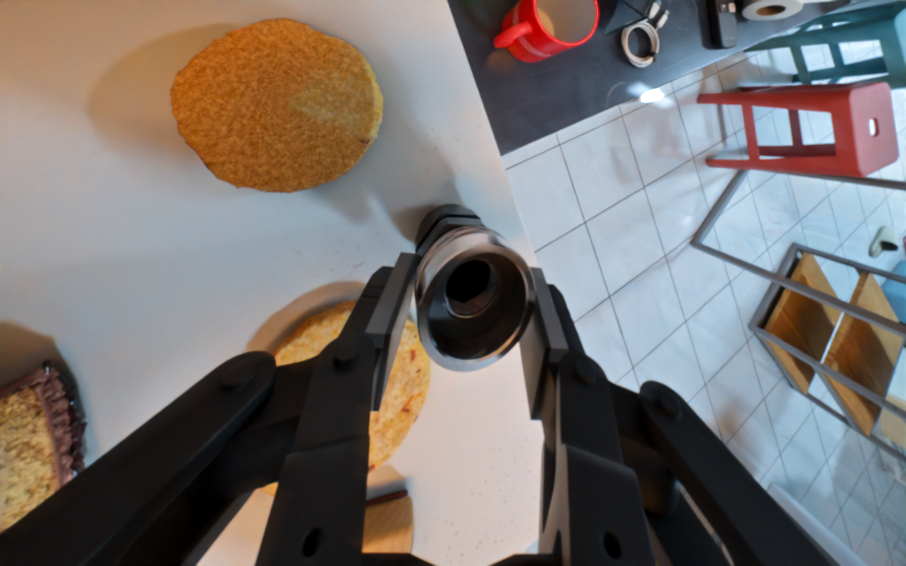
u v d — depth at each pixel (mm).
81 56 104
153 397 106
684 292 1203
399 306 83
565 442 56
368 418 55
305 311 123
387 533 117
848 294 1636
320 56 119
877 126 935
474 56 362
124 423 103
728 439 1253
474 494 144
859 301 1198
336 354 64
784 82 1516
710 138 1300
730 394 1270
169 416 50
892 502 1698
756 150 1103
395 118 140
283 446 57
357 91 123
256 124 110
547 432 72
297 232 124
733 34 513
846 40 1112
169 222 110
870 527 1605
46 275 98
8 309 95
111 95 106
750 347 1329
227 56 108
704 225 1246
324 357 64
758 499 53
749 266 1021
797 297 1365
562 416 61
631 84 449
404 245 138
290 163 113
